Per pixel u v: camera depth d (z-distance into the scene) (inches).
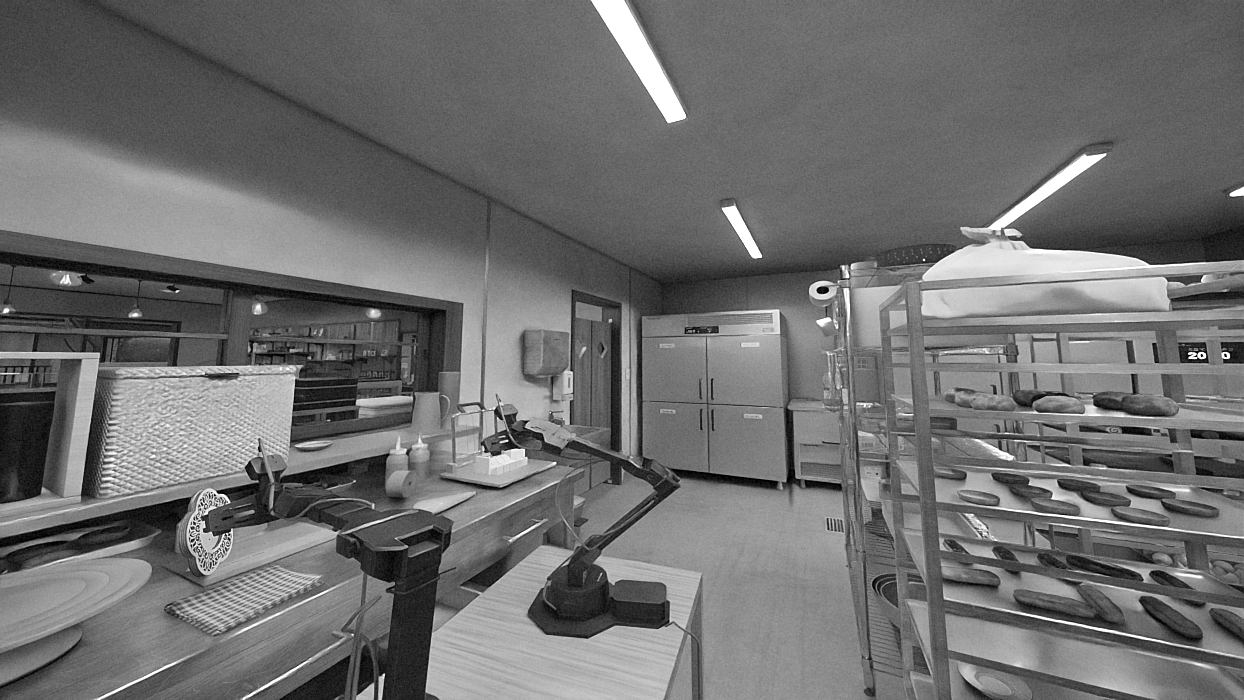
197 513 29.42
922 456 34.13
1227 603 27.24
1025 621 31.27
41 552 31.92
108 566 25.45
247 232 48.69
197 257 44.63
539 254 100.74
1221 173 74.36
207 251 45.39
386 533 19.01
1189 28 41.79
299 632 26.99
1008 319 33.40
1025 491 36.84
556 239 107.76
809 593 72.15
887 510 61.97
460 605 57.74
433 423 61.03
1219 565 55.59
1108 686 34.74
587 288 121.40
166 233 42.57
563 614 33.38
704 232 109.20
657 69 45.61
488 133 61.33
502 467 54.16
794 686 51.65
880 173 74.45
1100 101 53.63
